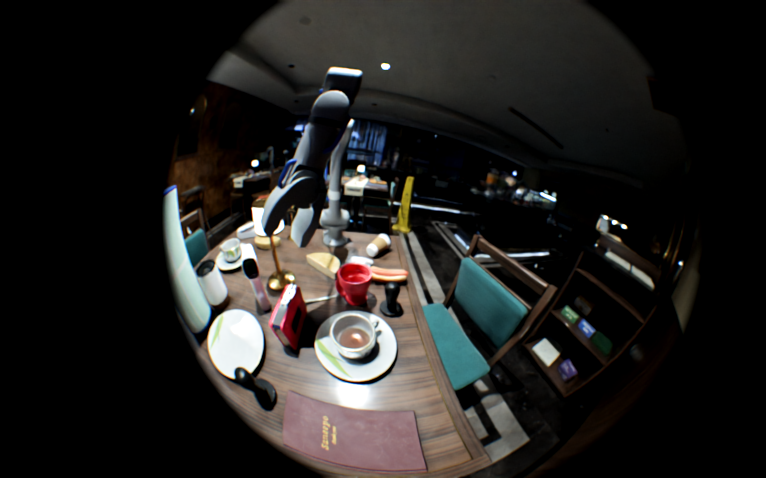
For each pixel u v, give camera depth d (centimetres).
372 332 26.7
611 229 477.1
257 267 20.9
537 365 79.3
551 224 317.8
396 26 82.5
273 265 36.5
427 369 25.3
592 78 67.1
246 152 169.6
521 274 49.7
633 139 95.0
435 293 154.1
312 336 23.9
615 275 67.4
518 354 94.2
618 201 277.6
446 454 7.7
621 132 107.7
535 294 176.0
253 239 41.7
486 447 26.7
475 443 9.8
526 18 42.1
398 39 106.2
